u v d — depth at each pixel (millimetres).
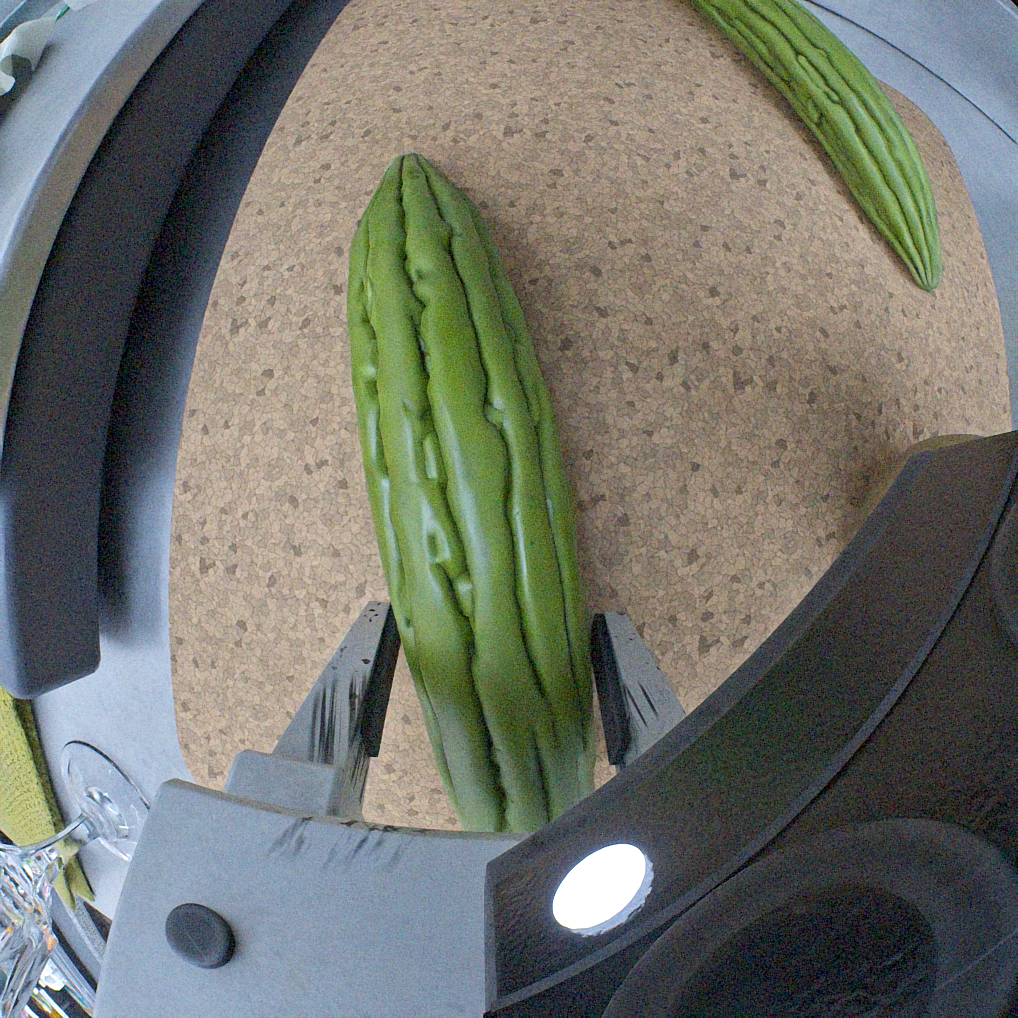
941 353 109
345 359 115
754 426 113
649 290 113
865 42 108
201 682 119
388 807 118
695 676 115
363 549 116
